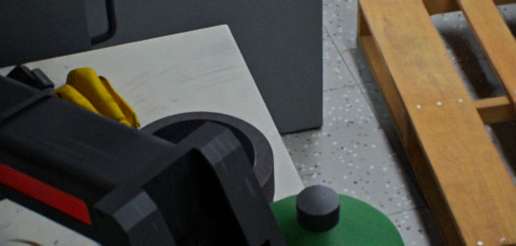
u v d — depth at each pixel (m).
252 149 1.259
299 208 0.867
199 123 1.292
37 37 1.496
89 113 0.739
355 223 0.889
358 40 2.976
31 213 1.266
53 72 1.435
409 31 2.808
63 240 1.236
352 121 2.758
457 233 2.470
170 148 0.696
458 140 2.531
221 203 0.726
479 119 2.577
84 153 0.705
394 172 2.632
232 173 0.690
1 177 0.752
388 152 2.679
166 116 1.308
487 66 2.886
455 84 2.663
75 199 0.704
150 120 1.367
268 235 0.705
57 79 1.426
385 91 2.803
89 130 0.724
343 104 2.802
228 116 1.304
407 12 2.861
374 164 2.652
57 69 1.439
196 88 1.406
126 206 0.652
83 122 0.732
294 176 1.293
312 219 0.865
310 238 0.873
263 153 1.258
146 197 0.659
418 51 2.752
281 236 0.711
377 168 2.643
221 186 0.686
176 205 0.690
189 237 0.703
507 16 3.026
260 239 0.701
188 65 1.437
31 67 1.444
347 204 0.909
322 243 0.871
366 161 2.660
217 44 1.465
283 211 0.904
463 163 2.480
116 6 2.428
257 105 1.380
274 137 1.339
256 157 1.254
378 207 2.556
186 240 0.701
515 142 2.690
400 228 2.510
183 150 0.684
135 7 2.440
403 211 2.545
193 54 1.452
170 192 0.684
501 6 3.057
